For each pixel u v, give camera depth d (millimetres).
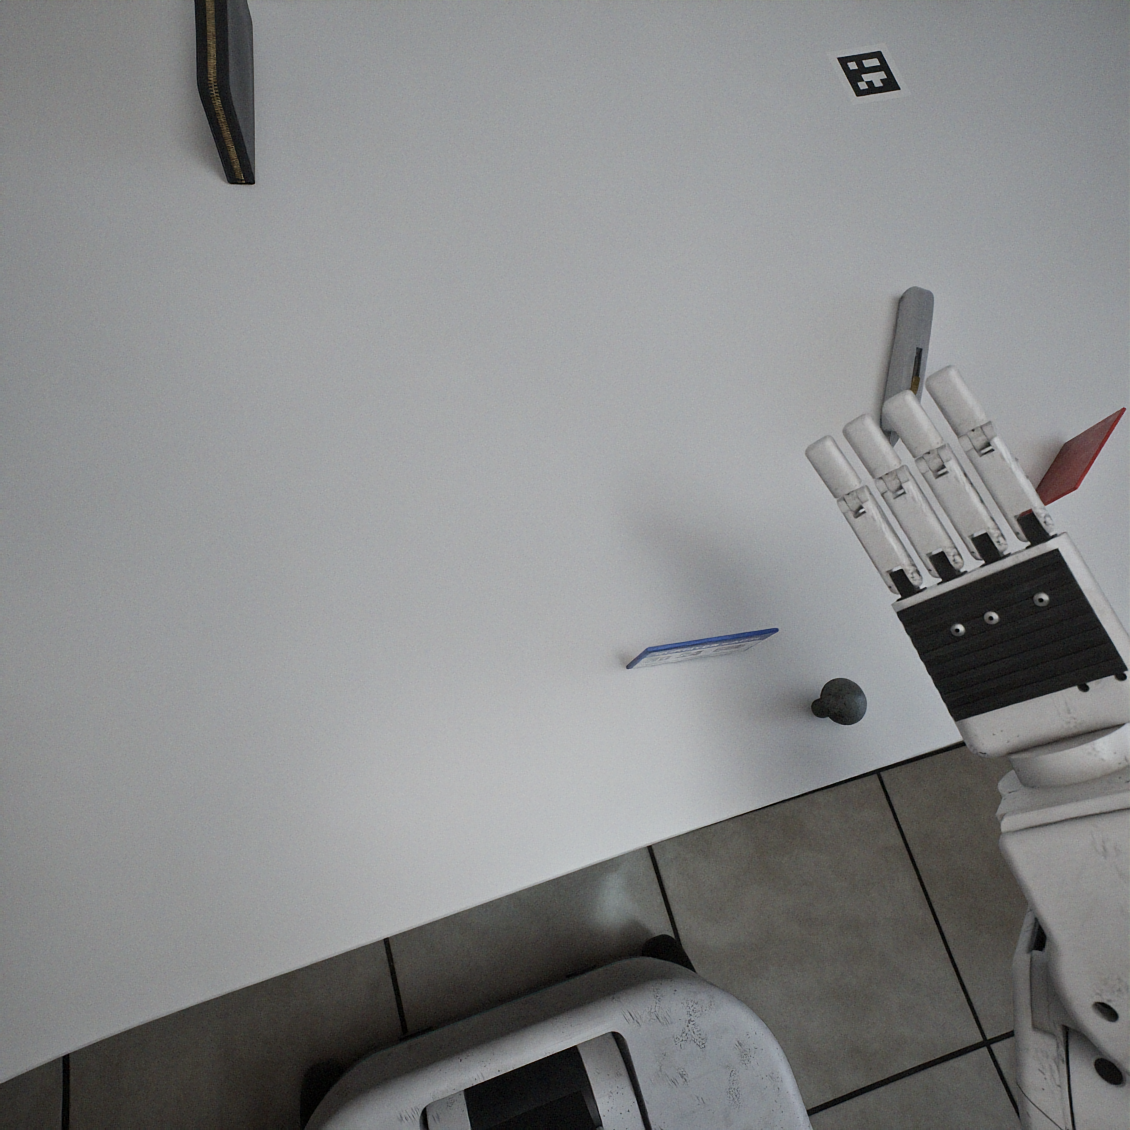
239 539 547
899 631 594
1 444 545
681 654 533
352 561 553
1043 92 795
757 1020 810
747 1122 774
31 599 517
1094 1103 349
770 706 562
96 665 509
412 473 580
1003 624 358
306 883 486
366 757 514
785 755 552
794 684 569
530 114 701
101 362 574
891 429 627
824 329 672
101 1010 453
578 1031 779
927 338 642
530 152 688
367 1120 733
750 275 679
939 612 374
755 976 1172
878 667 582
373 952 1114
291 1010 1079
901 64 784
